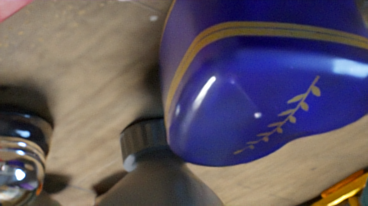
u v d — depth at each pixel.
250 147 0.324
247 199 0.536
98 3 0.308
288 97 0.291
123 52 0.343
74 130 0.400
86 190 0.471
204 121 0.300
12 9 0.288
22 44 0.323
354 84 0.296
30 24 0.312
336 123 0.323
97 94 0.372
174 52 0.303
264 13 0.283
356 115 0.321
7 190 0.357
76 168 0.441
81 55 0.339
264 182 0.513
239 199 0.533
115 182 0.469
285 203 0.558
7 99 0.360
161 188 0.356
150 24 0.328
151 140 0.396
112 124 0.402
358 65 0.291
